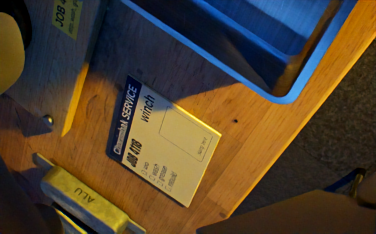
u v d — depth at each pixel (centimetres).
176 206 79.6
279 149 64.1
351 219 8.5
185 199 77.2
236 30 57.2
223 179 71.5
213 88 63.6
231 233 8.6
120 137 76.3
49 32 68.5
